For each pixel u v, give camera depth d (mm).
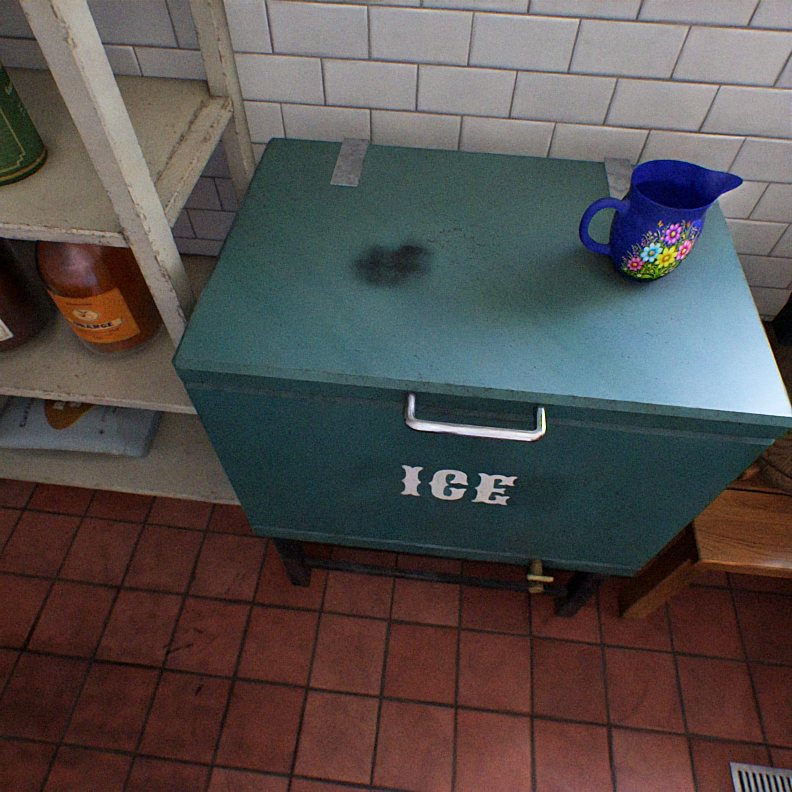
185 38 890
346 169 848
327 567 1234
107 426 1345
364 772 1114
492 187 830
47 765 1113
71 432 1336
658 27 808
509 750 1140
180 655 1234
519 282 714
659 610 1304
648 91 879
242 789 1095
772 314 1211
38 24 511
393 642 1258
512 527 889
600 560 957
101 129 588
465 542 957
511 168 859
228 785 1099
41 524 1404
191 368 637
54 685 1195
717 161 956
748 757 1138
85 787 1094
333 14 840
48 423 1344
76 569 1340
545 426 606
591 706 1188
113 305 985
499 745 1145
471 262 735
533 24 823
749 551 912
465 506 847
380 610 1297
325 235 762
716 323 678
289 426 720
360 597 1313
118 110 604
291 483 850
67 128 845
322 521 952
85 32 539
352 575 1343
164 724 1157
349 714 1173
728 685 1215
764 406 608
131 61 928
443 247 751
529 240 762
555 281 716
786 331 820
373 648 1248
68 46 524
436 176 844
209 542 1385
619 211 661
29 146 759
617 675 1223
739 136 920
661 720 1174
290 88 936
